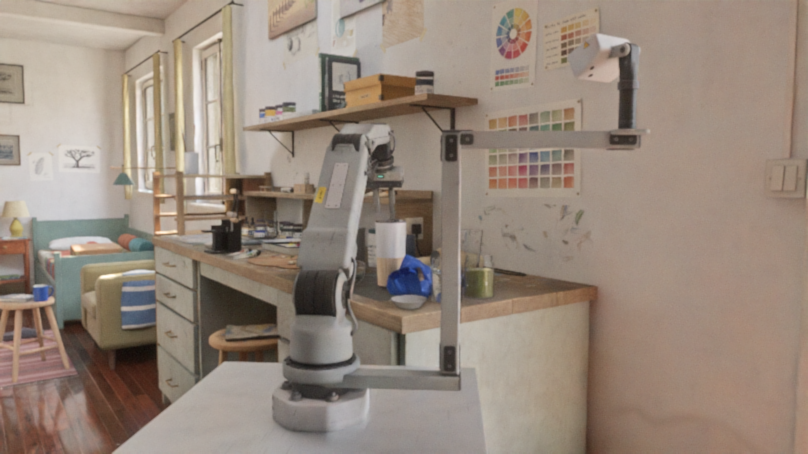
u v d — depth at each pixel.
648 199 1.658
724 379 1.510
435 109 2.351
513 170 2.059
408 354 1.409
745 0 1.432
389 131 1.568
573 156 1.852
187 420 1.067
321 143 3.173
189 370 2.817
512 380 1.617
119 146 6.933
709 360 1.539
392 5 2.599
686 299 1.582
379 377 1.038
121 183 5.172
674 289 1.607
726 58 1.473
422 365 1.435
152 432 1.016
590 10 1.780
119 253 5.126
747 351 1.462
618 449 1.770
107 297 3.767
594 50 1.001
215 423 1.054
